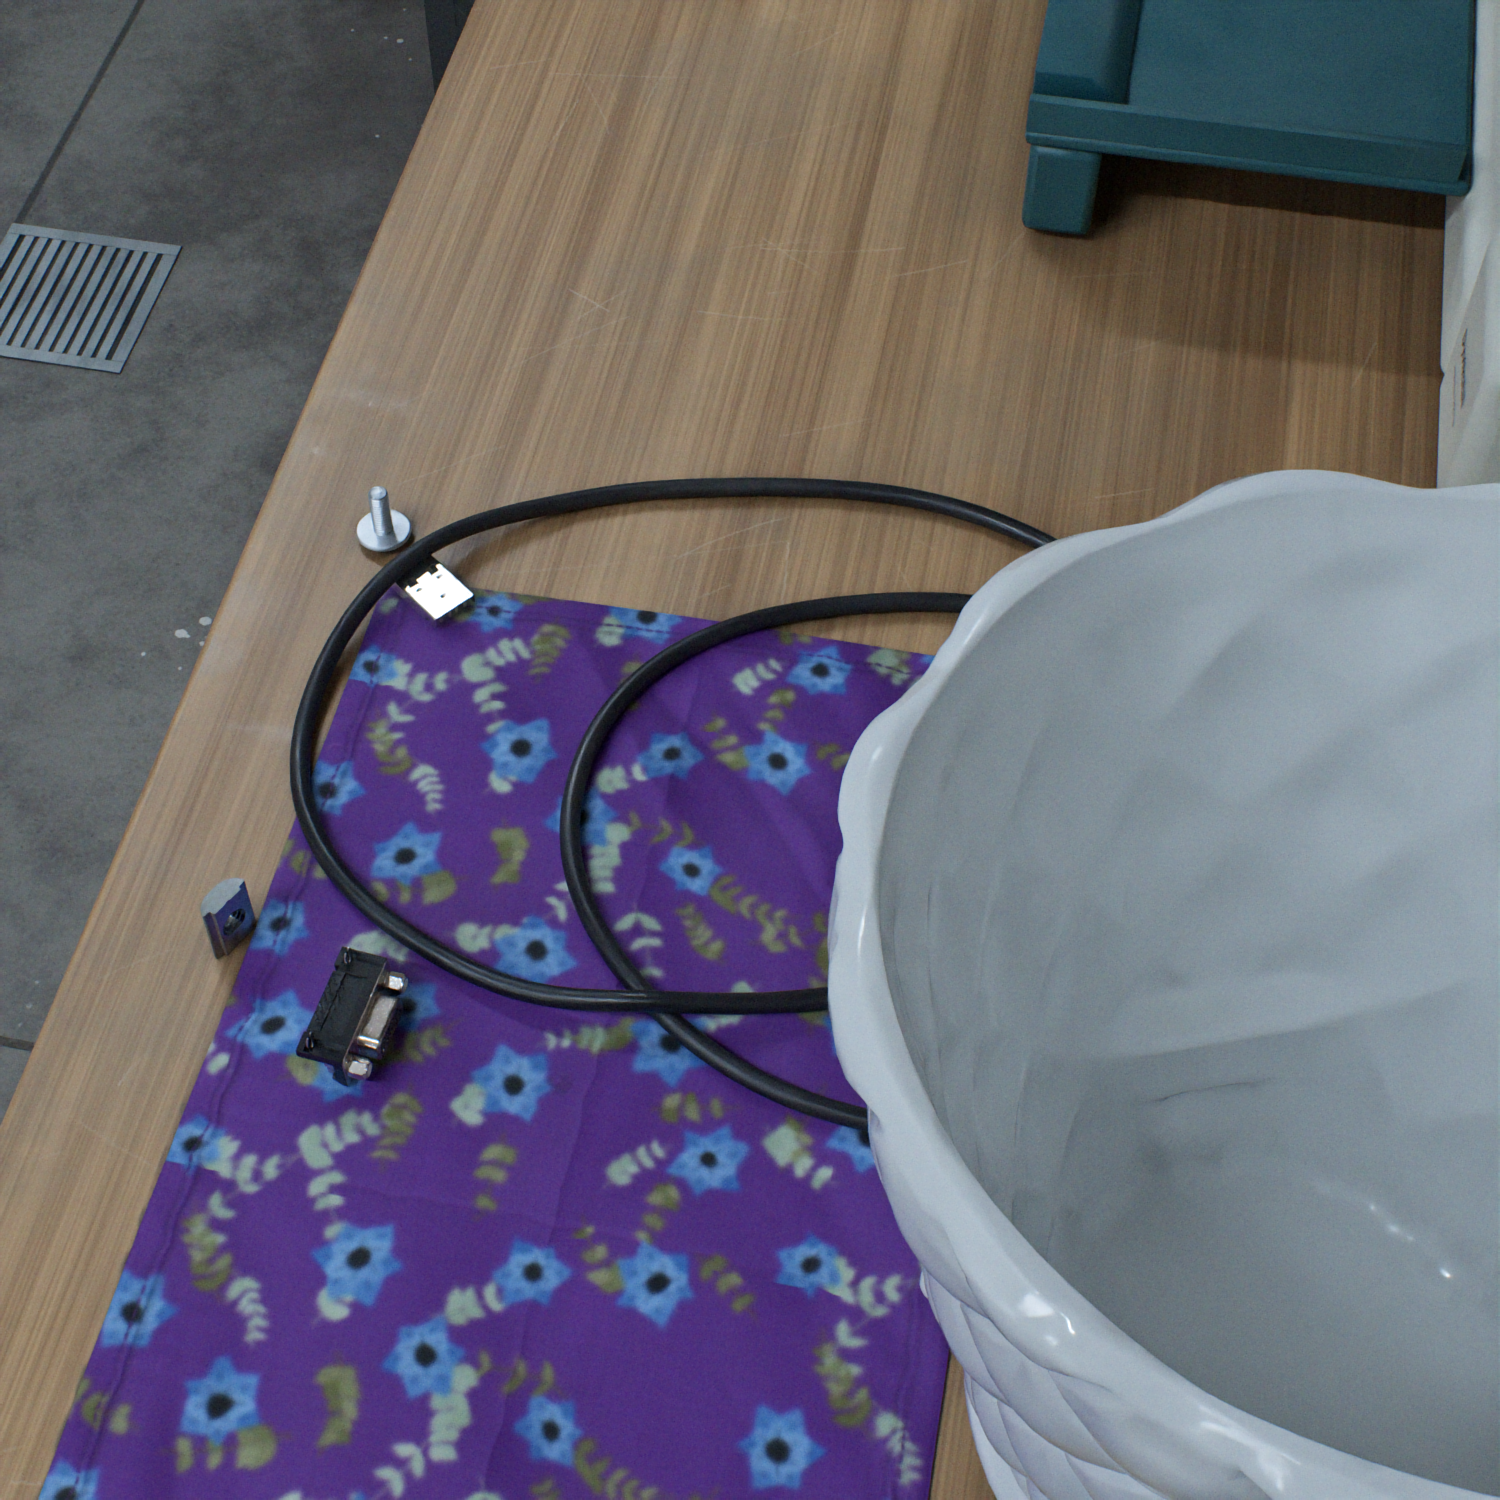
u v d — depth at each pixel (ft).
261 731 2.216
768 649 2.254
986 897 1.462
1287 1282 1.731
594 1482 1.785
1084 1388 1.121
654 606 2.293
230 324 6.500
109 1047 2.021
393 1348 1.852
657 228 2.613
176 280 6.610
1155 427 2.415
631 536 2.347
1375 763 1.551
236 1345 1.856
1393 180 2.414
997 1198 1.587
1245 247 2.569
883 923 1.267
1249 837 1.586
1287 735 1.542
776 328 2.515
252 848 2.138
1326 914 1.628
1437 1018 1.656
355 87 7.088
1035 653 1.406
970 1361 1.336
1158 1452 1.106
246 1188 1.935
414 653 2.263
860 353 2.489
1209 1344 1.703
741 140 2.696
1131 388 2.448
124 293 6.582
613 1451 1.798
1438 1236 1.733
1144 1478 1.136
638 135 2.706
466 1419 1.815
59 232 6.732
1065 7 2.523
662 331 2.517
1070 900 1.549
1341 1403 1.674
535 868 2.114
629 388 2.468
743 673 2.237
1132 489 2.366
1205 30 2.555
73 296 6.575
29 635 5.864
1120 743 1.502
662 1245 1.896
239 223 6.743
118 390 6.361
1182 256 2.563
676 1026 1.993
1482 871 1.573
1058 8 2.522
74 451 6.232
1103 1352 1.097
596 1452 1.798
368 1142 1.957
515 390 2.471
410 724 2.213
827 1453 1.793
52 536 6.057
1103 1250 1.749
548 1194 1.925
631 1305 1.867
